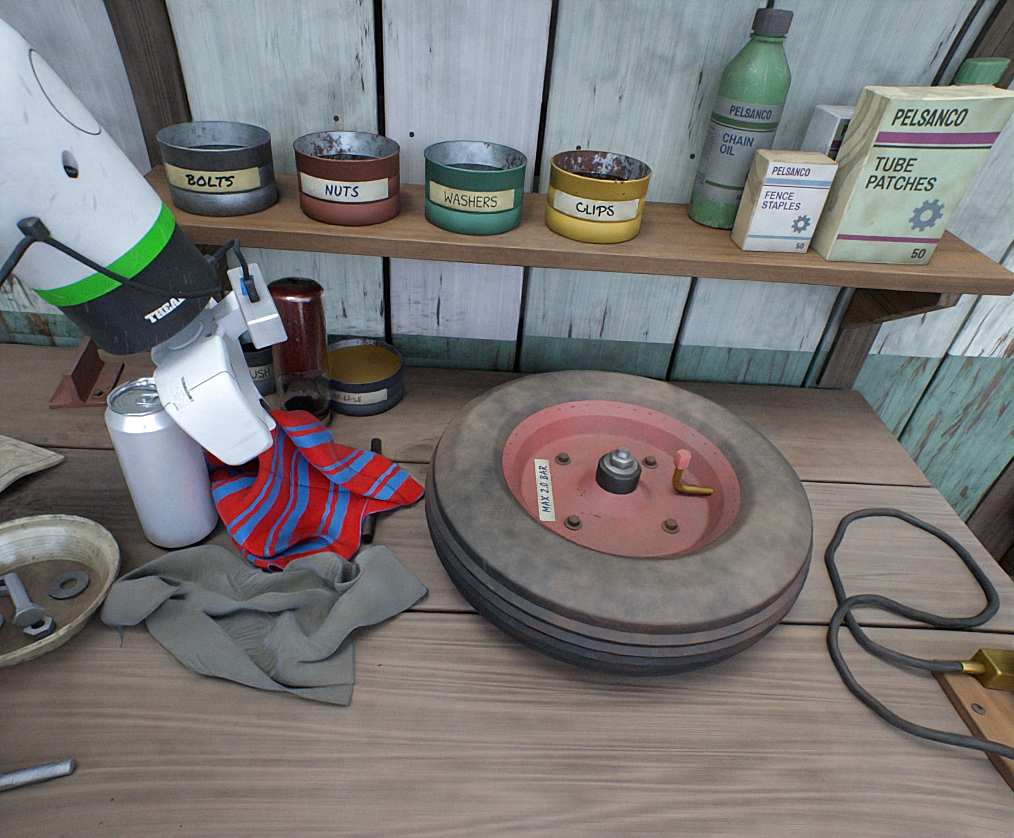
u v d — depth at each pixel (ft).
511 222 2.229
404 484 2.313
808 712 1.834
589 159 2.366
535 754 1.682
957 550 2.359
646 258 2.183
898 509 2.525
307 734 1.675
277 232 2.102
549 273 2.823
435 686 1.804
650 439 2.292
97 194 1.371
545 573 1.657
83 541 1.999
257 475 2.083
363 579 1.872
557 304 2.912
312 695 1.722
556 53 2.331
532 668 1.870
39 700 1.698
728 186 2.317
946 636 2.077
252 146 2.077
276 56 2.315
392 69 2.347
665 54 2.339
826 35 2.321
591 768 1.666
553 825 1.555
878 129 2.013
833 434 2.874
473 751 1.675
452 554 1.816
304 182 2.125
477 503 1.817
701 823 1.585
